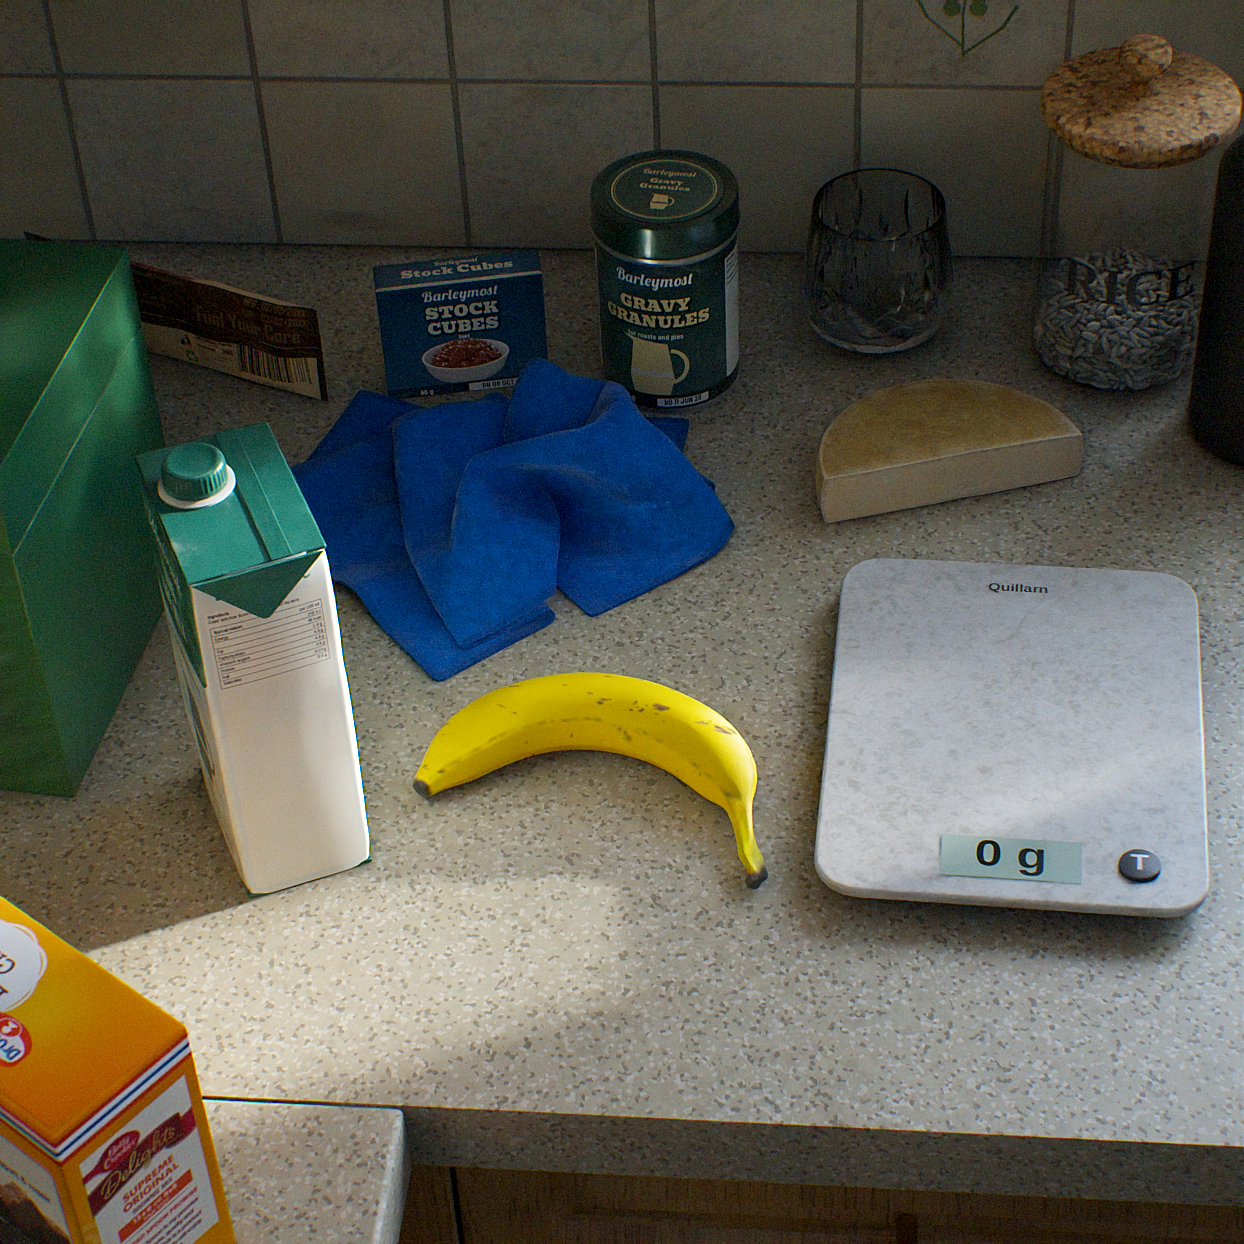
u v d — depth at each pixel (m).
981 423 1.381
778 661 1.298
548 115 1.500
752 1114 1.100
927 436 1.374
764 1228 1.223
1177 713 1.235
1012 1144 1.091
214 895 1.201
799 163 1.506
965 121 1.478
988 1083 1.107
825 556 1.354
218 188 1.554
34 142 1.544
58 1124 0.886
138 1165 0.926
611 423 1.346
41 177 1.560
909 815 1.195
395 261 1.561
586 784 1.243
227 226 1.571
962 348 1.477
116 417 1.252
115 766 1.264
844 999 1.142
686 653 1.305
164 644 1.326
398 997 1.153
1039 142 1.483
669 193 1.390
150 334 1.482
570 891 1.194
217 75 1.503
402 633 1.321
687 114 1.492
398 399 1.458
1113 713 1.237
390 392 1.459
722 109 1.488
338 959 1.171
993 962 1.154
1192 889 1.156
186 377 1.487
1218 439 1.383
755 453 1.417
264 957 1.173
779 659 1.299
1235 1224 1.179
